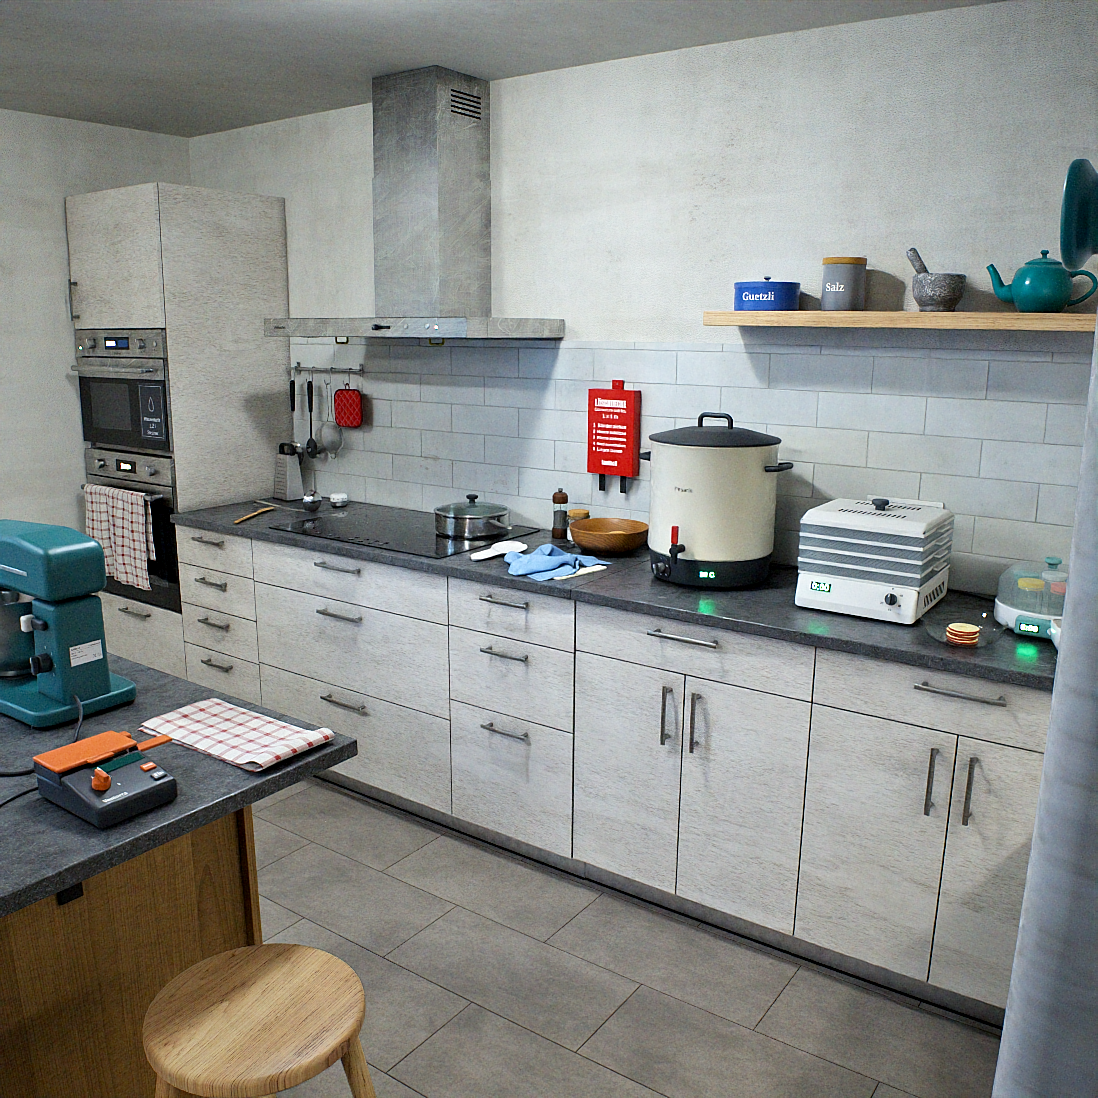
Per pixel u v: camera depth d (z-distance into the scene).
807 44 2.621
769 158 2.739
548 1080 2.101
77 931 1.591
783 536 2.907
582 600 2.614
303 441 4.049
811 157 2.671
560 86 3.082
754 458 2.537
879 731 2.225
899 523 2.313
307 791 3.441
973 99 2.410
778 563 2.932
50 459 3.859
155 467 3.677
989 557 2.578
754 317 2.619
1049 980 0.224
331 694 3.307
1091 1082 0.222
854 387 2.709
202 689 1.878
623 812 2.687
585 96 3.037
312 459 4.035
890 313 2.413
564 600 2.673
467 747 2.981
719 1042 2.219
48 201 3.707
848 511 2.429
